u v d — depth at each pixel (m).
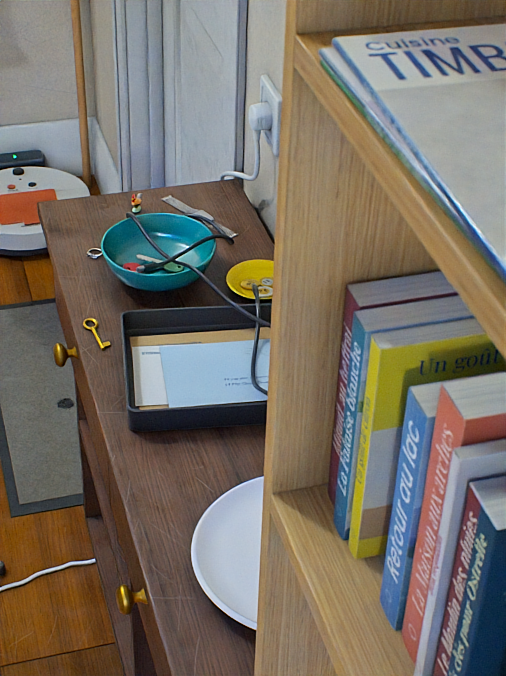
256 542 1.236
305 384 0.815
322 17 0.659
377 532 0.811
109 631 2.156
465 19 0.684
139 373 1.450
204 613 1.175
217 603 1.157
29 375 2.701
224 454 1.353
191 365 1.463
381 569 0.815
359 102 0.585
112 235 1.621
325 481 0.877
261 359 1.476
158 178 2.905
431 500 0.684
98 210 1.750
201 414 1.369
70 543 2.319
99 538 2.090
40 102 3.263
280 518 0.851
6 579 2.244
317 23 0.660
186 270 1.545
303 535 0.838
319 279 0.766
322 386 0.821
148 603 1.201
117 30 2.723
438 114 0.562
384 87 0.583
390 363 0.723
